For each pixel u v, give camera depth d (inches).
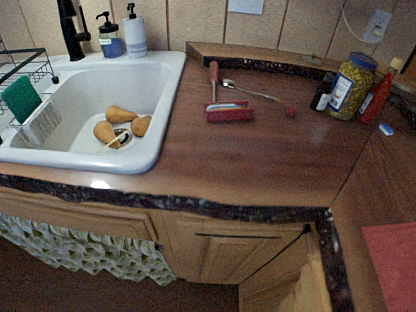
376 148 16.28
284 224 14.82
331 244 10.94
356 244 10.44
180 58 25.42
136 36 23.07
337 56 26.56
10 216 20.76
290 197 12.66
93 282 38.62
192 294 38.67
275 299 18.00
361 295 8.49
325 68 23.98
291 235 15.22
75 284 37.81
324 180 13.64
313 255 13.20
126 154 13.96
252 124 17.42
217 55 23.79
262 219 13.32
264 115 18.40
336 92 17.61
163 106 17.89
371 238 10.60
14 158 13.32
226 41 27.03
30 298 34.18
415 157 15.80
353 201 12.47
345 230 11.07
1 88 25.80
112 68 25.33
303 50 26.75
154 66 25.04
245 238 15.94
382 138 17.37
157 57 25.57
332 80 16.80
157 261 27.56
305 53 27.05
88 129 28.09
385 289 8.51
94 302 35.90
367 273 9.24
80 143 26.14
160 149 15.04
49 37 26.42
